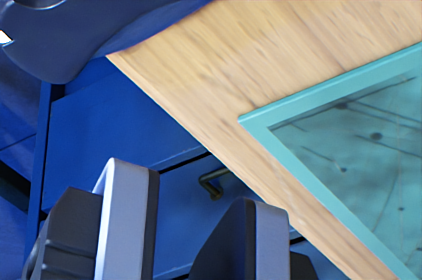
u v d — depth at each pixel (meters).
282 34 0.241
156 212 0.148
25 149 1.797
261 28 0.240
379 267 0.323
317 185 0.286
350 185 0.285
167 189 1.315
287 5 0.234
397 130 0.264
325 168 0.279
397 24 0.236
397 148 0.270
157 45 0.247
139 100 1.421
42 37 0.223
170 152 1.340
